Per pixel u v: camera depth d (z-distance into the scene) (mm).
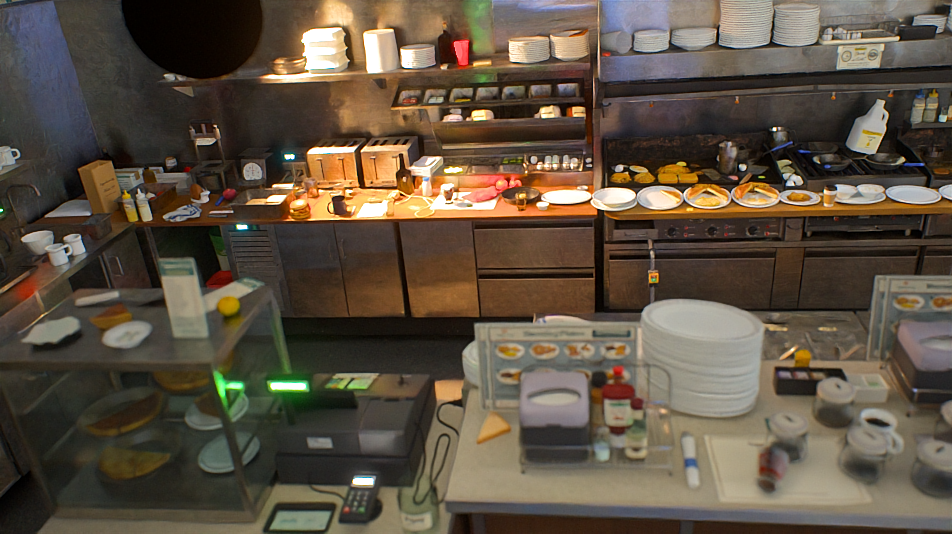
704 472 1927
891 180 4100
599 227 5056
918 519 1756
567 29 4509
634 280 4472
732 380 2048
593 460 1939
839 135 4610
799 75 4069
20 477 3780
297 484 2246
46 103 4713
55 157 4783
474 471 1987
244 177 4881
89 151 5104
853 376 2183
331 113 4910
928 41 3687
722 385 2053
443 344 4640
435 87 4712
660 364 2119
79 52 4919
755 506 1811
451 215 4216
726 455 1979
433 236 4291
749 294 4429
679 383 2096
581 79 4614
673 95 4167
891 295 2180
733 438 2037
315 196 4639
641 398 2019
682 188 4250
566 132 4605
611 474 1942
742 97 4573
